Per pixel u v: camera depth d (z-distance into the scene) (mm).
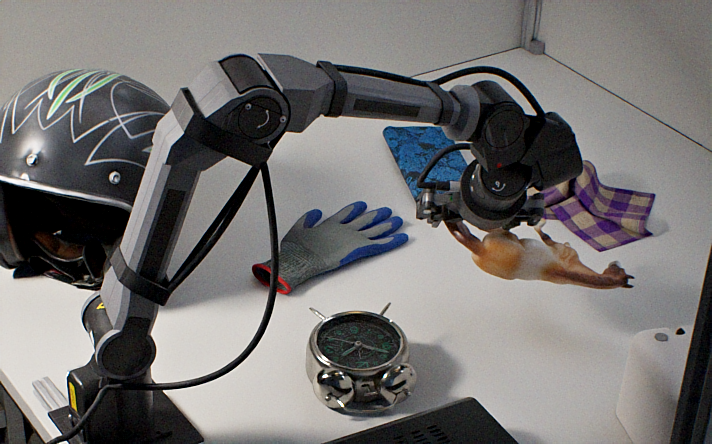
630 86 2263
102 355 1488
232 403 1675
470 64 2384
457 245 1946
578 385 1705
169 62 2094
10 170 1701
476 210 1600
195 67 2121
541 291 1860
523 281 1878
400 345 1686
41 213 1903
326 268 1877
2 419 2862
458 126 1484
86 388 1521
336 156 2138
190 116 1381
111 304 1495
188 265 1454
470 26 2357
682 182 2082
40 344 1764
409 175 2056
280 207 2022
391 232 1958
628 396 1620
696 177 2094
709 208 2025
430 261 1915
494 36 2396
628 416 1625
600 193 2038
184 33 2081
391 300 1843
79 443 1576
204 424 1645
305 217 1969
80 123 1694
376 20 2250
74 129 1691
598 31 2288
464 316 1815
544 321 1808
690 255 1929
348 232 1923
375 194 2051
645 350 1579
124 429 1565
